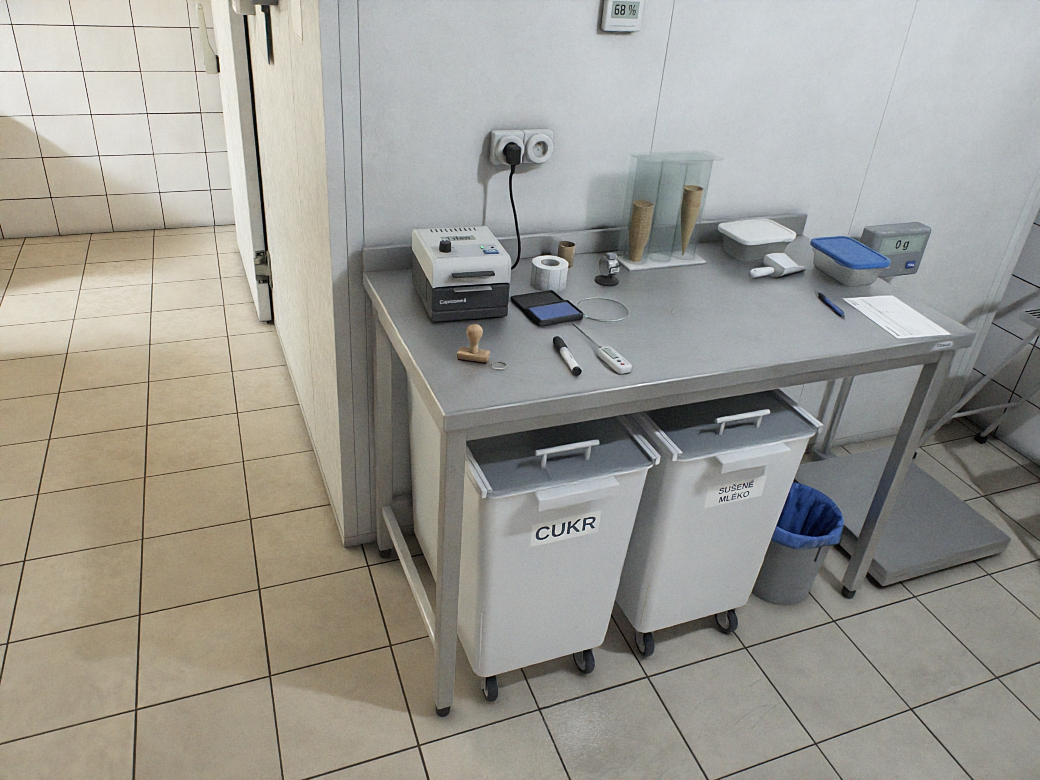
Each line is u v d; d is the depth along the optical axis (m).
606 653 2.137
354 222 1.913
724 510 1.910
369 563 2.354
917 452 3.057
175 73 4.016
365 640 2.116
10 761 1.767
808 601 2.353
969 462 3.025
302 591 2.244
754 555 2.060
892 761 1.925
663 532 1.875
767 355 1.735
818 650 2.199
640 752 1.897
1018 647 2.261
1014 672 2.185
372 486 2.328
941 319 1.959
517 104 1.915
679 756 1.895
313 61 1.791
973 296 2.904
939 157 2.503
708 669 2.117
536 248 2.090
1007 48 2.385
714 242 2.294
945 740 1.985
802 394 2.827
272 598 2.215
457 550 1.671
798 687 2.089
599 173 2.090
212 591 2.221
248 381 3.138
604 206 2.145
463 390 1.527
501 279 1.737
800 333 1.838
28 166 3.982
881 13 2.163
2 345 3.232
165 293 3.722
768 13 2.039
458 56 1.809
